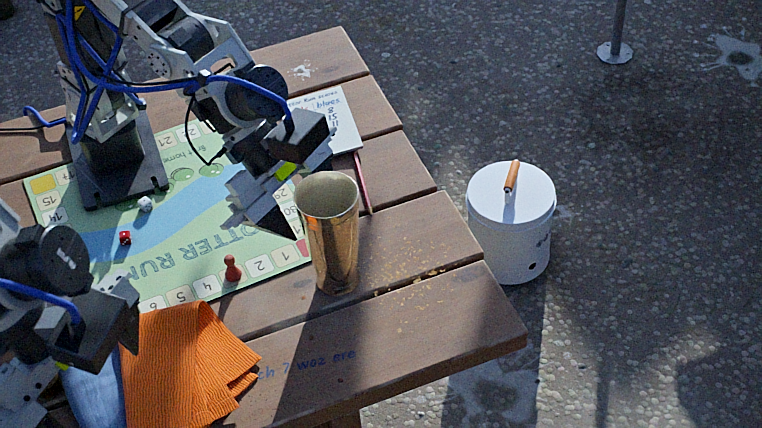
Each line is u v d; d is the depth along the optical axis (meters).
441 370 1.361
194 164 1.618
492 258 2.320
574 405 2.151
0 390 0.954
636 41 2.923
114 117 1.571
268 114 1.236
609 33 2.953
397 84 2.856
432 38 2.982
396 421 2.148
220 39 1.294
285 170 1.329
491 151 2.662
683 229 2.453
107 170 1.600
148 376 1.315
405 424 2.143
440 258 1.469
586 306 2.318
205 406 1.296
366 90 1.718
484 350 1.368
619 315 2.297
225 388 1.319
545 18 3.015
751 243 2.413
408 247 1.486
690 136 2.659
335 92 1.698
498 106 2.774
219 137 1.656
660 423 2.112
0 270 0.898
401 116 2.769
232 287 1.450
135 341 1.081
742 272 2.358
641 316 2.292
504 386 2.191
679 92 2.772
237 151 1.317
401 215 1.528
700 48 2.887
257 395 1.333
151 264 1.486
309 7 3.112
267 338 1.392
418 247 1.485
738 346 2.226
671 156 2.615
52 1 1.374
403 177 1.579
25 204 1.584
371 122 1.665
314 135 1.271
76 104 1.508
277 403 1.323
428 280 1.443
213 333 1.392
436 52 2.939
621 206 2.512
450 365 1.361
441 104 2.792
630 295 2.332
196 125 1.678
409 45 2.966
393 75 2.883
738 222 2.458
